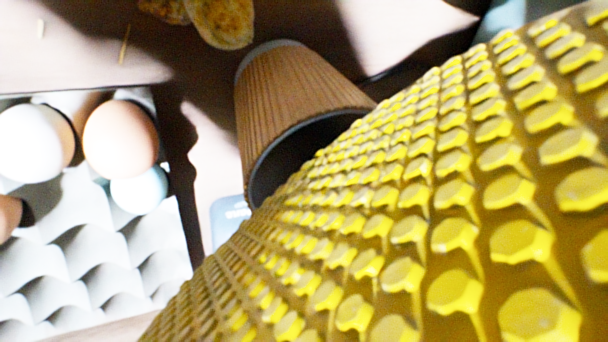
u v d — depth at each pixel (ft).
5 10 0.640
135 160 0.721
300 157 0.927
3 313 1.106
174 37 0.769
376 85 1.054
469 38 1.044
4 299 1.117
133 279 1.204
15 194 0.774
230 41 0.661
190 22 0.716
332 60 0.942
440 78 0.182
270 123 0.607
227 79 0.881
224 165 1.081
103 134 0.697
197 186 1.106
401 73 1.053
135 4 0.701
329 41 0.900
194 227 1.242
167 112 0.891
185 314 0.186
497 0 0.921
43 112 0.698
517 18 0.872
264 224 0.222
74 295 1.162
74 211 0.933
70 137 0.727
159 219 1.134
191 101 0.892
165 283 1.386
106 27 0.713
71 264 1.013
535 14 0.827
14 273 0.984
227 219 1.108
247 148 0.648
